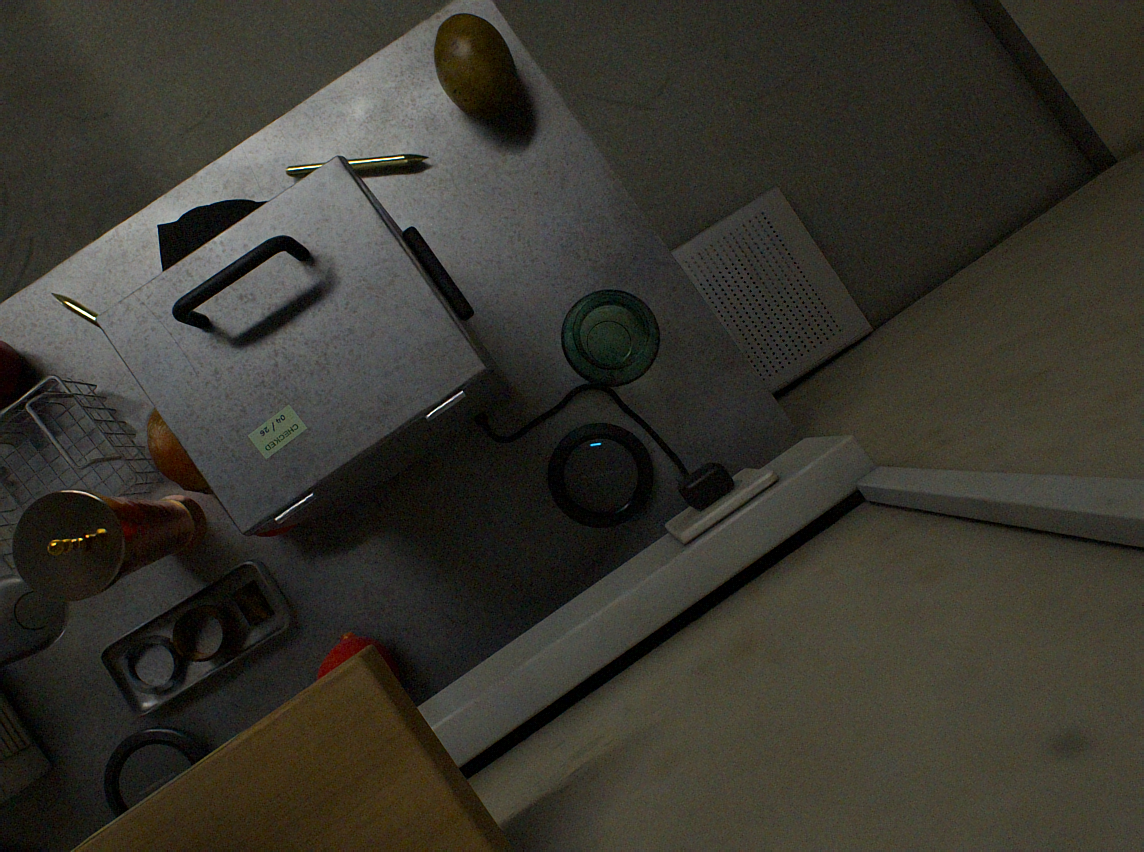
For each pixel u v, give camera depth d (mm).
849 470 501
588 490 677
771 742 301
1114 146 1500
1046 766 200
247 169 698
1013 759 210
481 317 694
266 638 665
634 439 678
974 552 341
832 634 356
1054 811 186
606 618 496
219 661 677
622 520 676
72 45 1575
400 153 699
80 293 693
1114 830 171
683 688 411
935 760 230
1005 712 230
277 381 476
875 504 493
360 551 686
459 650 683
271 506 473
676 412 692
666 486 689
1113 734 196
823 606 393
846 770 253
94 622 682
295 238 479
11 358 658
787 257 1452
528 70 703
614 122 1575
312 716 276
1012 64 1584
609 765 380
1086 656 230
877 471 489
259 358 476
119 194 1564
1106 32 1369
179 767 666
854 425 770
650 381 693
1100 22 1368
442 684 682
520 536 687
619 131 1574
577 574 686
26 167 1565
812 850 228
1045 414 446
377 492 688
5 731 643
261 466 474
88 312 682
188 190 697
